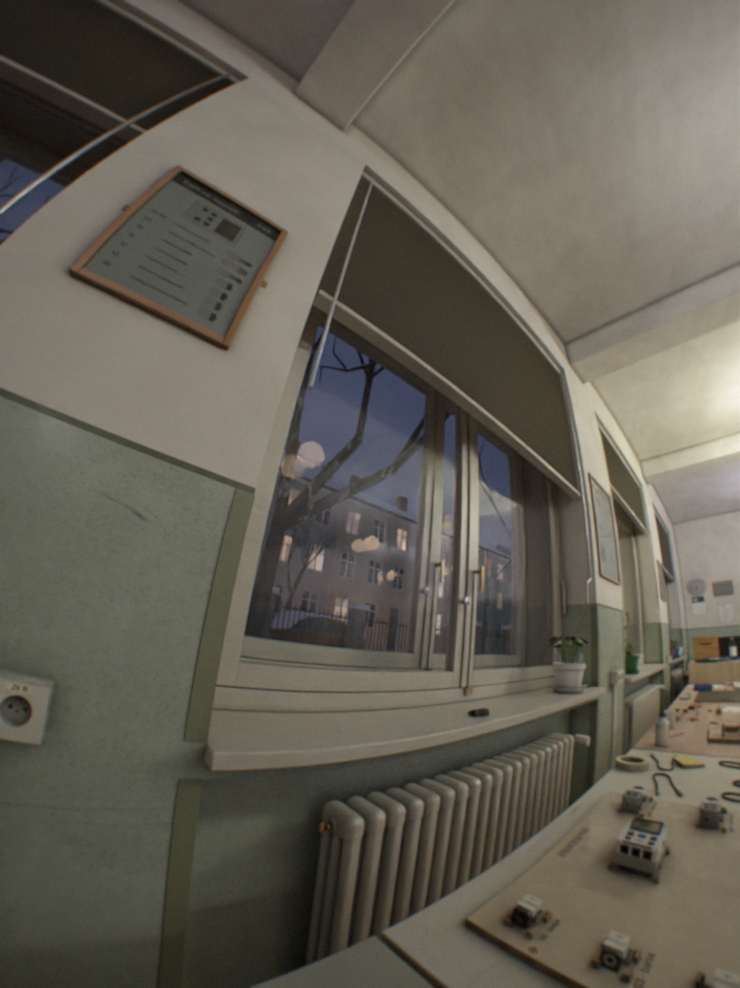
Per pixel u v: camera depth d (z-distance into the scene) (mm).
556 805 1002
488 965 225
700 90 815
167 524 498
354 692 850
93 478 440
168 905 312
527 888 348
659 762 815
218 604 516
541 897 324
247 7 822
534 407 1700
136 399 504
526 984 194
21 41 410
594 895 310
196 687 458
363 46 878
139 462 490
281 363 710
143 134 585
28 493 375
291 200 863
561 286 2002
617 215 1480
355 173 1149
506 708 980
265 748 472
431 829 644
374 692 885
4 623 320
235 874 480
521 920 274
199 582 508
